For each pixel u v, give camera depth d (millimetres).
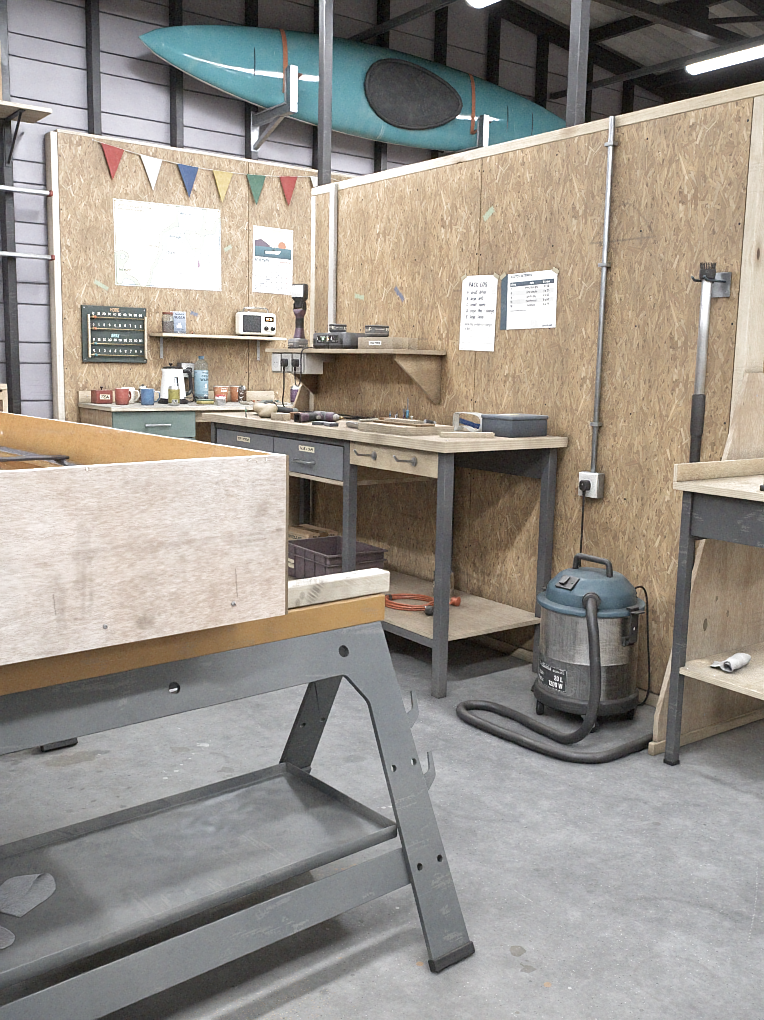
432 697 3440
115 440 2167
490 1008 1786
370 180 4464
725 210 3022
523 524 3834
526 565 3837
